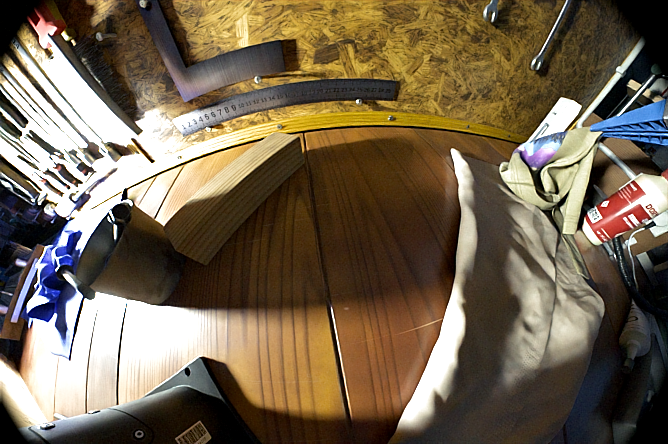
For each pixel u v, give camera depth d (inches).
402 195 5.07
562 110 2.64
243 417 2.01
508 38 2.65
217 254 4.17
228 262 4.04
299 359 2.81
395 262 3.89
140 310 3.10
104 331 2.46
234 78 4.57
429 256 3.90
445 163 6.11
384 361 2.70
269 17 2.97
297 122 7.14
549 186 4.09
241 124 6.61
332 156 6.32
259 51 3.92
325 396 2.37
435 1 2.36
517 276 3.18
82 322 2.35
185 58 3.23
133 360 2.24
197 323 3.12
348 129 7.70
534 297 2.72
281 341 3.01
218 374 2.50
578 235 3.59
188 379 2.22
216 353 2.77
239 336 3.03
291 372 2.65
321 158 6.27
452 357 2.12
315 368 2.70
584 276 2.46
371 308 3.34
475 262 3.12
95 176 4.64
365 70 5.27
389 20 3.33
